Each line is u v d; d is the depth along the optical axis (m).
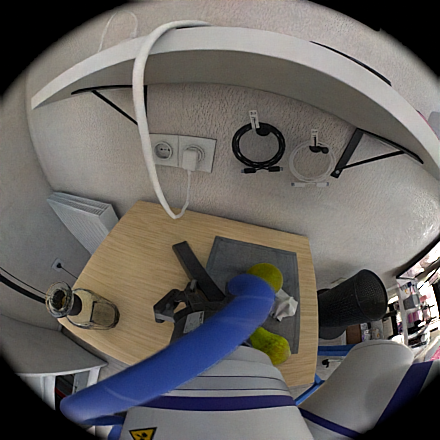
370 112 0.065
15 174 0.204
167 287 0.254
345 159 0.230
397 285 0.430
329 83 0.053
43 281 0.433
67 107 0.171
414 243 0.339
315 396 0.058
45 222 0.459
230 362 0.056
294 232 0.427
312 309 0.257
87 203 0.408
